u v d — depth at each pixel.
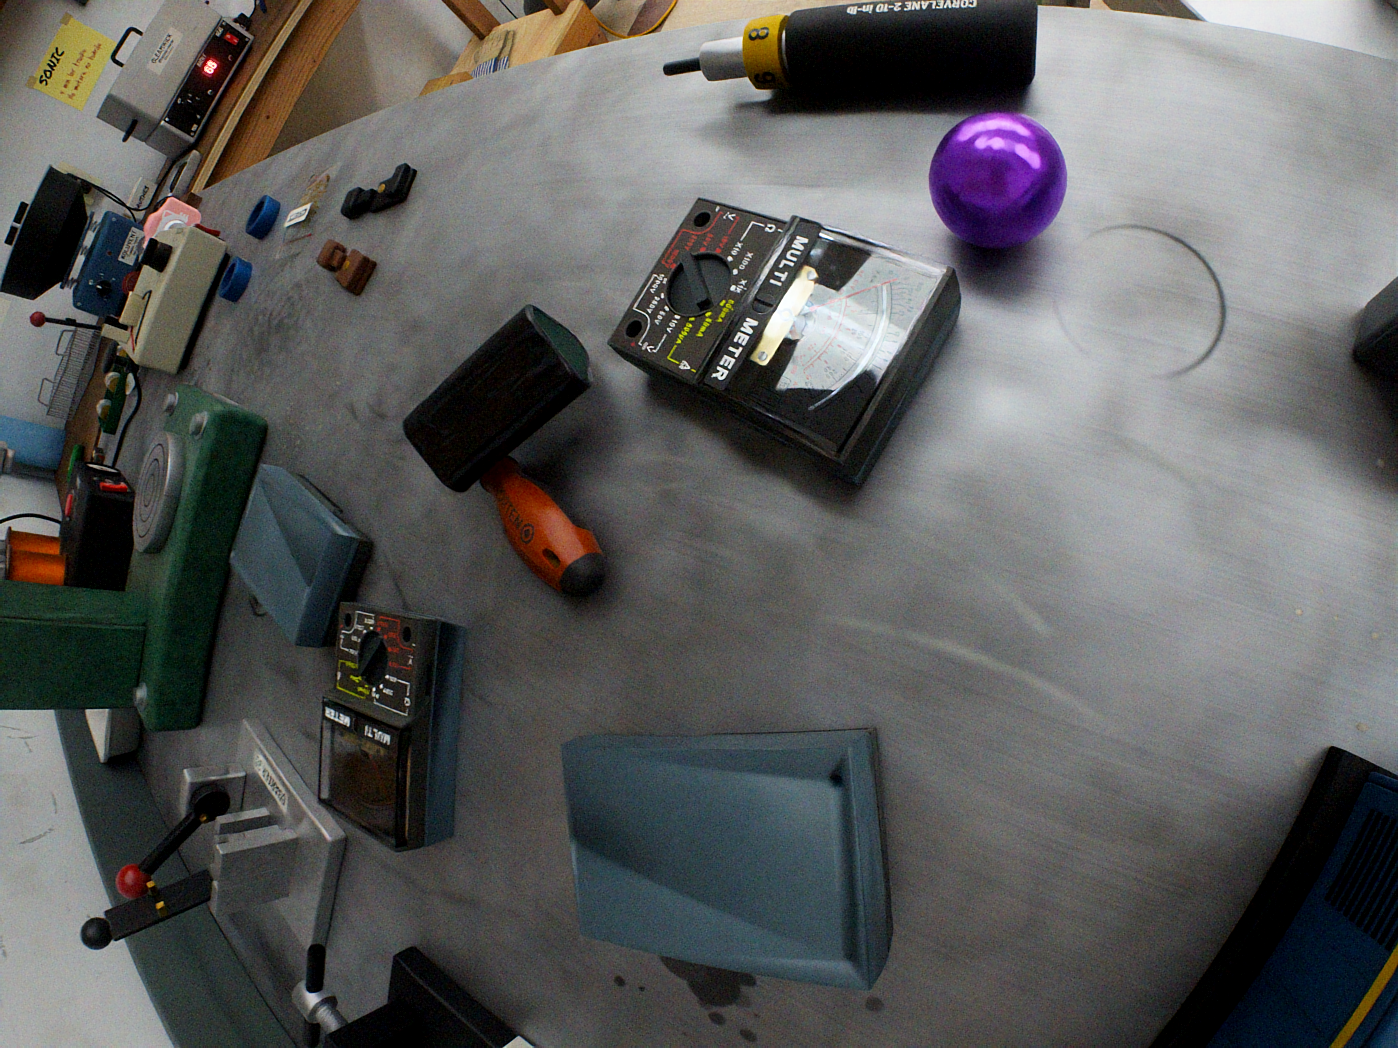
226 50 0.801
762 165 0.213
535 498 0.203
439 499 0.260
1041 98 0.166
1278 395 0.122
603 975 0.182
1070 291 0.154
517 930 0.201
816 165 0.202
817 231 0.162
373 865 0.245
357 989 0.240
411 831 0.204
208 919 0.319
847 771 0.129
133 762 0.427
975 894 0.138
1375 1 0.150
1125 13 0.153
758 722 0.176
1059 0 0.325
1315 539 0.113
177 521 0.327
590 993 0.182
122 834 0.343
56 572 0.431
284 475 0.294
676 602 0.196
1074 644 0.140
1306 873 0.093
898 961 0.142
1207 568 0.126
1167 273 0.141
